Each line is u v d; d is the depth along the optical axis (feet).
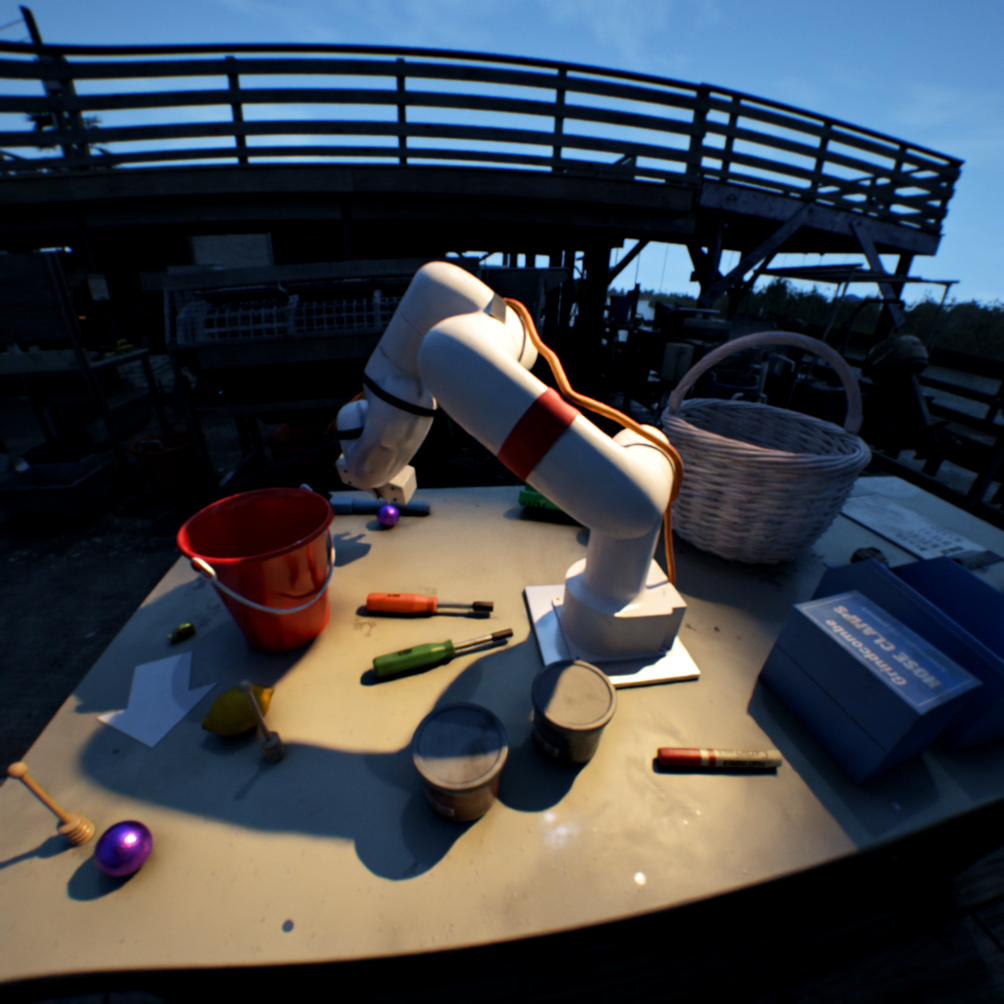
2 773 3.503
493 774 1.103
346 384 8.283
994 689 1.233
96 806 1.125
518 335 1.402
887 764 1.260
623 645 1.707
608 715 1.274
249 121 12.570
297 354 7.184
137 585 6.190
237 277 6.740
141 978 0.920
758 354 19.055
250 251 14.738
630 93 13.706
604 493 1.160
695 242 19.610
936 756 1.360
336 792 1.257
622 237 23.307
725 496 2.194
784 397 16.163
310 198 14.633
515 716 1.536
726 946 2.809
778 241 18.410
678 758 1.347
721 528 2.312
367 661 1.730
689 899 1.030
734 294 34.039
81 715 1.385
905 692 1.166
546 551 2.499
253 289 6.912
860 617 1.468
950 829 1.357
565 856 1.129
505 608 2.054
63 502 7.330
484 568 2.331
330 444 7.773
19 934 0.839
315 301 7.450
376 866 1.084
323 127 13.021
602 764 1.380
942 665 1.255
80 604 5.713
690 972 2.678
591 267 17.488
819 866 1.092
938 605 1.818
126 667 1.599
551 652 1.777
